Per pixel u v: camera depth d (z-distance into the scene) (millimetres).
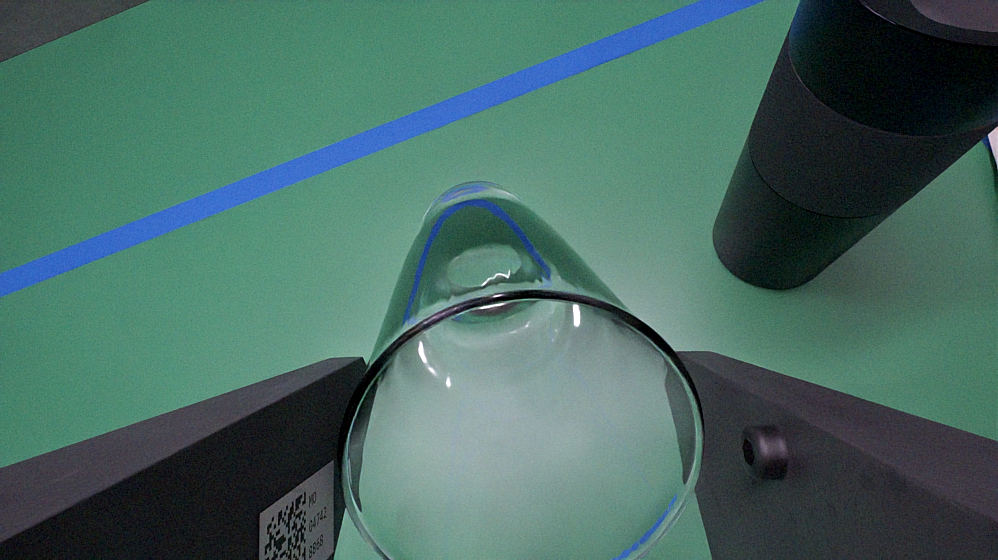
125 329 353
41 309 372
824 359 268
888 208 196
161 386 332
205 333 340
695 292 292
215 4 462
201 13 461
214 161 394
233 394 71
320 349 321
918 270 275
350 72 402
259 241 359
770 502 60
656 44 360
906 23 127
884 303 272
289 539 68
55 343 359
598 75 359
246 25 444
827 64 152
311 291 337
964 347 258
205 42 446
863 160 169
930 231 282
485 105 367
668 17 366
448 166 354
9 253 397
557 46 375
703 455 83
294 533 69
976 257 273
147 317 353
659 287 297
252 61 427
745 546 67
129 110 432
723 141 323
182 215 380
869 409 56
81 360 350
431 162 358
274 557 64
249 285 348
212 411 62
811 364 268
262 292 344
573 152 340
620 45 365
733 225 259
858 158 169
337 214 356
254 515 60
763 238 241
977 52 124
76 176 415
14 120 453
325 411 82
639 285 300
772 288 283
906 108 145
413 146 365
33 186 419
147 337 347
